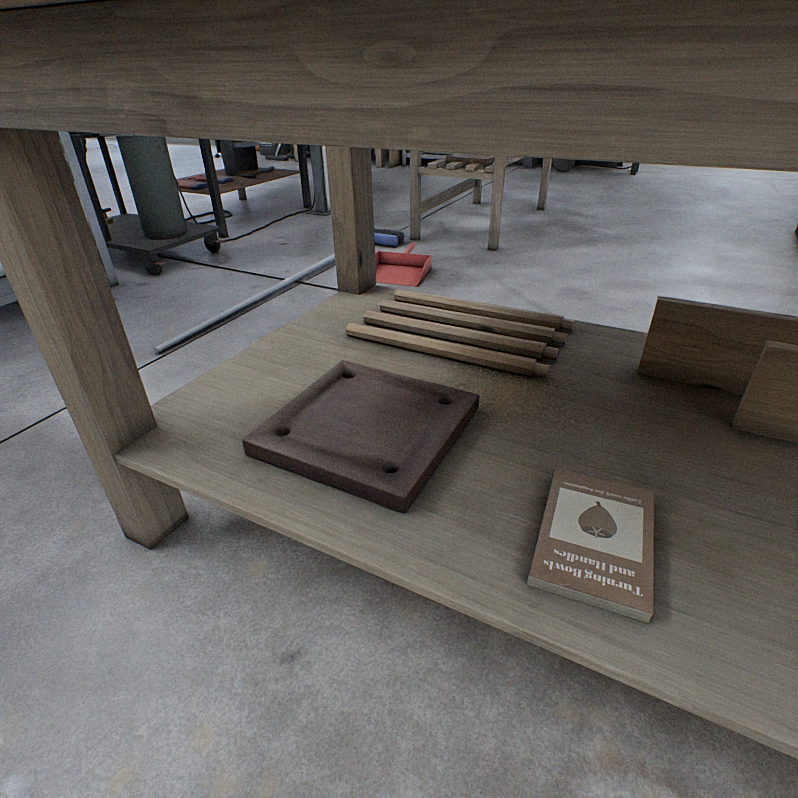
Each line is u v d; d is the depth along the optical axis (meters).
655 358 0.947
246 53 0.359
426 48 0.304
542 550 0.603
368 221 1.286
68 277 0.669
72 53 0.432
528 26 0.275
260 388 0.953
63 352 0.697
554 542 0.613
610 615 0.551
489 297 1.878
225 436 0.830
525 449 0.790
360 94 0.336
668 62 0.256
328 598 0.825
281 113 0.369
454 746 0.643
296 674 0.722
